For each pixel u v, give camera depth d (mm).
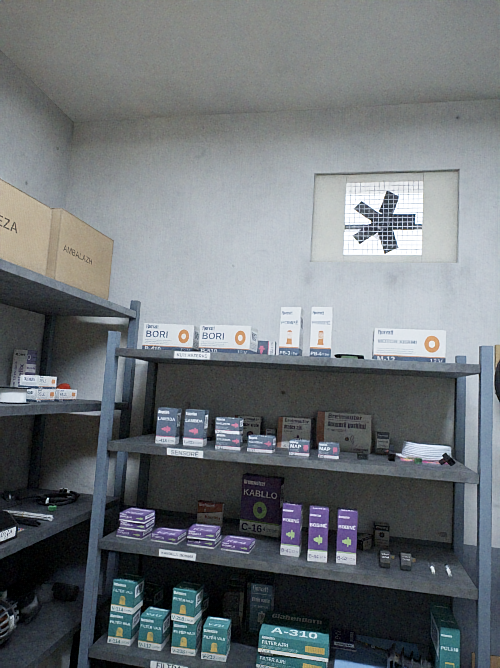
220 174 2285
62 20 1776
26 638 1698
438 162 2094
